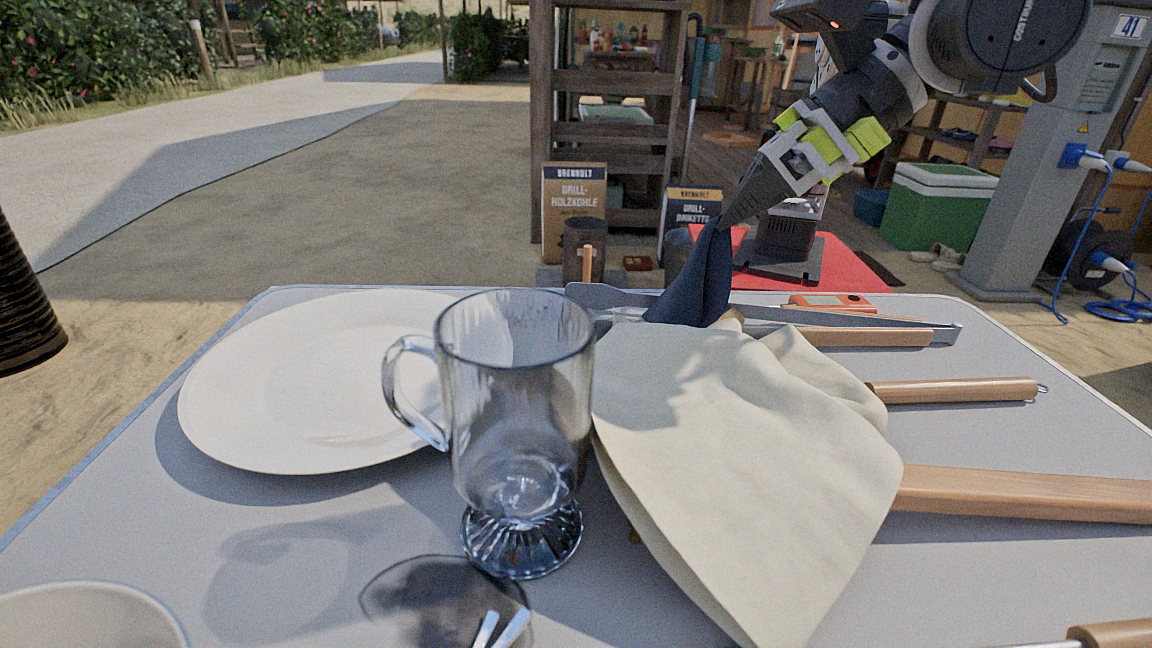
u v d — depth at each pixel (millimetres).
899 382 410
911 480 298
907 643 250
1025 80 424
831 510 270
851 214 3202
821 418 320
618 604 264
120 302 1893
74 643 195
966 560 292
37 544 275
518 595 266
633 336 412
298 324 458
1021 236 2069
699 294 433
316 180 3424
